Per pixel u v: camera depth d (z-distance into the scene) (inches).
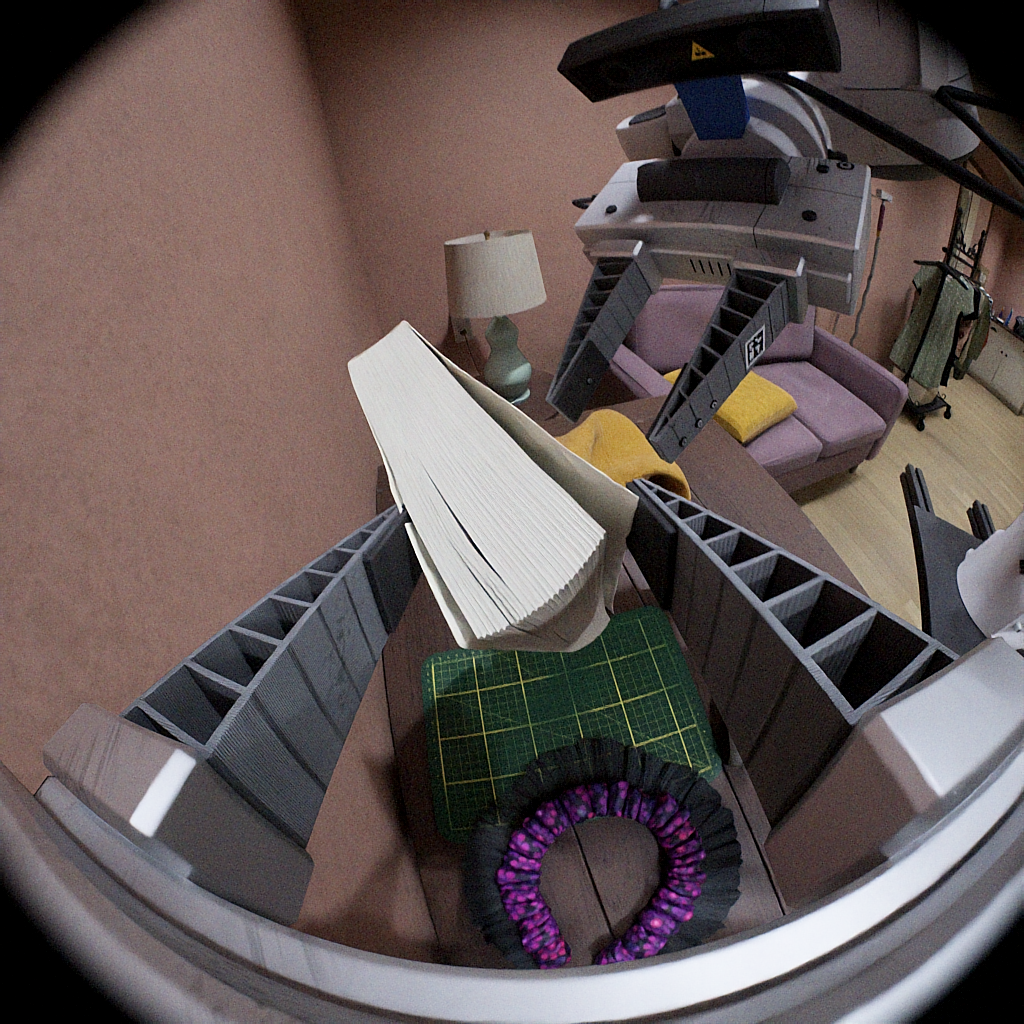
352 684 2.22
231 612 7.98
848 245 2.86
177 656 5.51
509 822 11.14
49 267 2.21
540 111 30.64
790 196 3.43
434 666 16.02
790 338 53.93
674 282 54.55
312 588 2.50
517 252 32.27
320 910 5.26
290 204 16.07
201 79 4.30
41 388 2.70
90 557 3.81
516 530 3.21
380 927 6.72
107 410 4.55
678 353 51.20
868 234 3.43
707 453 23.67
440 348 54.25
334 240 27.19
